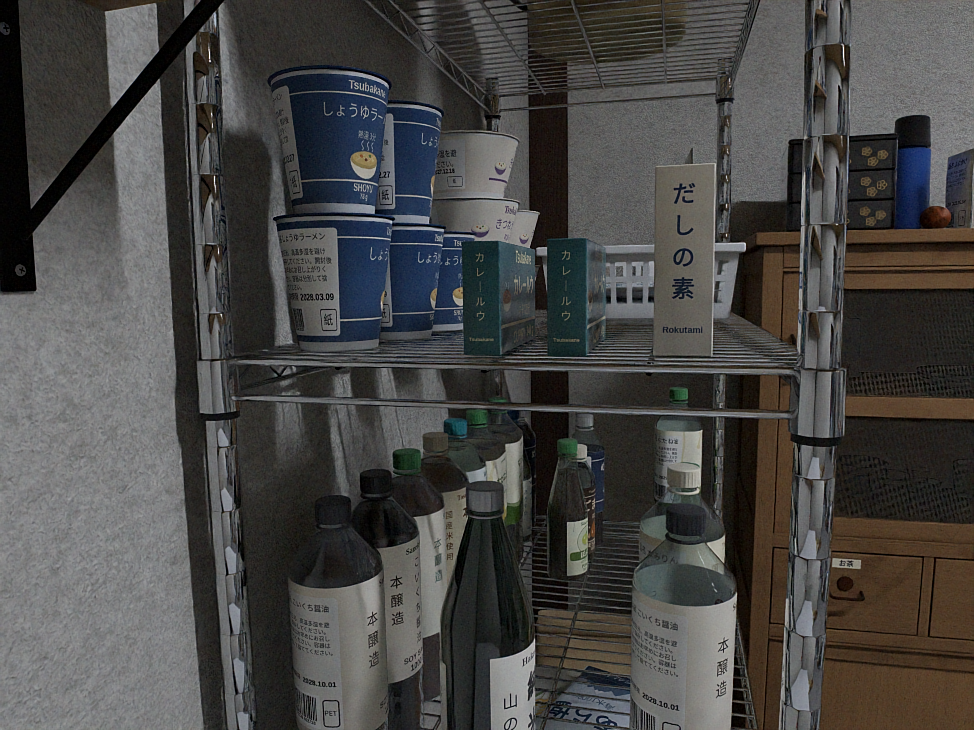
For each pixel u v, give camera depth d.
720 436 1.261
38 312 0.406
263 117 0.630
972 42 1.509
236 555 0.535
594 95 1.737
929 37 1.530
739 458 1.698
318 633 0.563
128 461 0.478
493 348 0.507
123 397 0.473
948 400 1.235
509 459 1.090
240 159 0.598
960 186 1.374
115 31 0.457
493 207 0.846
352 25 0.801
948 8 1.513
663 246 0.480
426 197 0.655
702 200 0.469
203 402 0.516
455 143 0.829
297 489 0.701
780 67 1.619
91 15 0.437
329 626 0.562
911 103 1.555
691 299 0.478
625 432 1.814
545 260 0.998
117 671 0.468
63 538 0.425
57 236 0.418
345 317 0.547
